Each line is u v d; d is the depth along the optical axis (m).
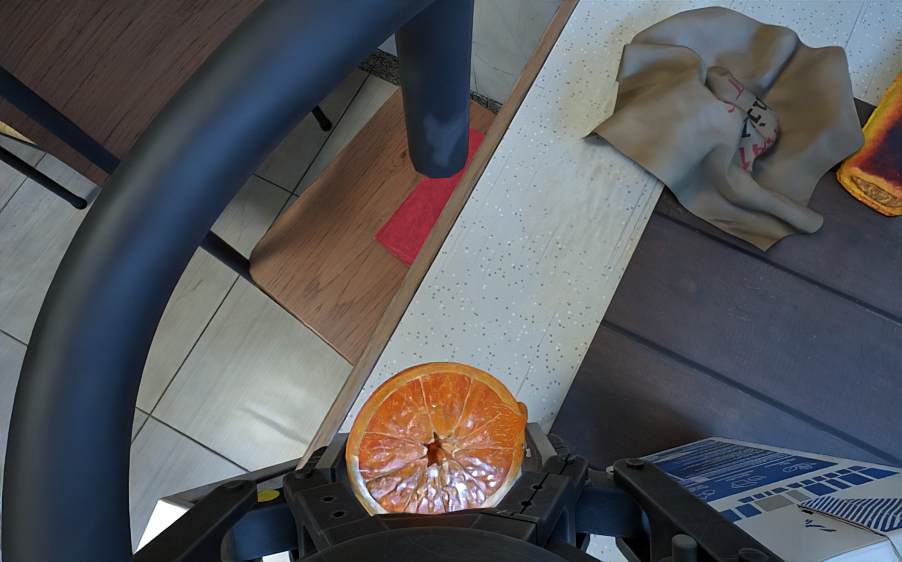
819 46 0.359
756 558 0.097
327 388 1.047
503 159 0.341
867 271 0.320
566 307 0.318
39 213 1.137
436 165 0.053
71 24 0.356
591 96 0.351
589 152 0.341
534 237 0.328
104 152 0.411
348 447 0.165
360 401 0.305
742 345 0.309
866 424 0.299
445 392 0.172
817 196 0.331
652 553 0.126
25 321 1.082
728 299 0.316
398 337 0.314
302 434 1.027
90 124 0.396
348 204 0.654
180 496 0.390
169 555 0.111
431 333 0.314
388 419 0.167
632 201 0.333
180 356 1.064
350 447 0.166
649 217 0.331
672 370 0.306
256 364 1.059
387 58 1.119
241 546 0.140
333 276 0.633
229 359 1.061
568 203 0.333
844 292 0.317
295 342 1.069
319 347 1.066
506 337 0.314
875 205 0.325
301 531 0.126
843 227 0.326
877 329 0.311
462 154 0.053
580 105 0.349
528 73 0.356
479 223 0.330
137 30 0.397
